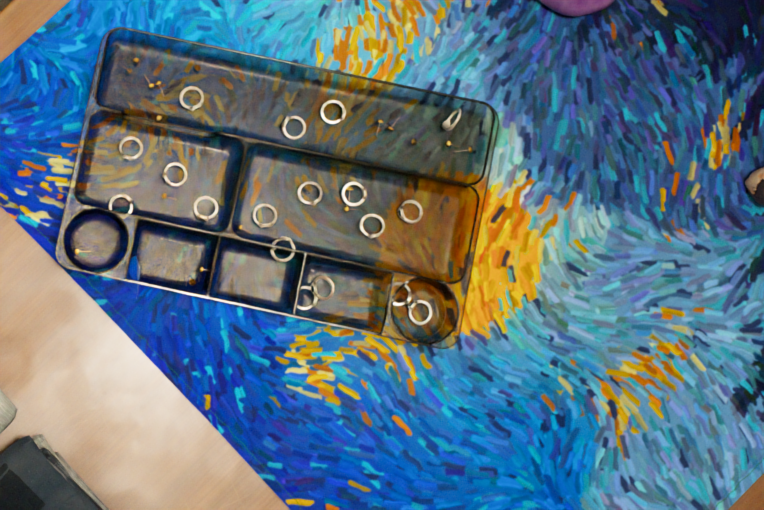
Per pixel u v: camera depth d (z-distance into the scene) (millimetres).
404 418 990
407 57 1017
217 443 992
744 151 1005
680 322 993
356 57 1017
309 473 988
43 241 1009
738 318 993
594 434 986
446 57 1016
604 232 1001
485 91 1013
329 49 1018
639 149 1007
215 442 992
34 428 996
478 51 1016
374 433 990
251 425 992
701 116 1008
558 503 982
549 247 1000
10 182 1013
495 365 993
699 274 996
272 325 999
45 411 997
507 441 987
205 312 1001
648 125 1008
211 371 996
